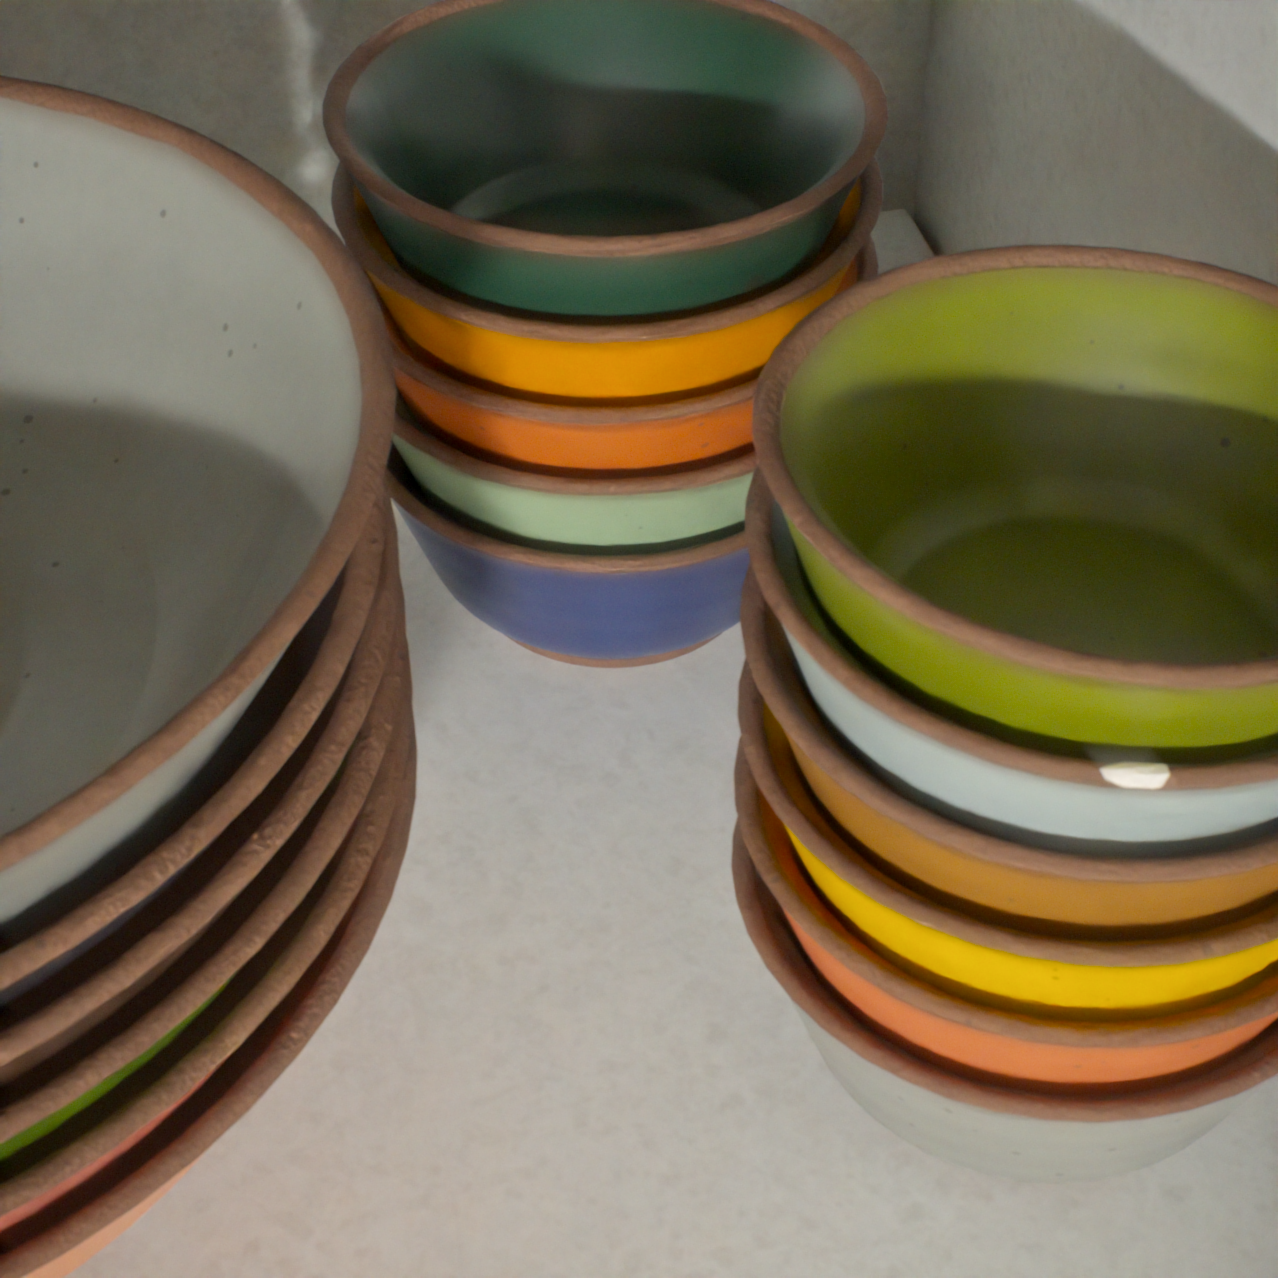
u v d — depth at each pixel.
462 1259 0.325
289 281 0.316
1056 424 0.318
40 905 0.255
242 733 0.291
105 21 0.459
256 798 0.298
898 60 0.504
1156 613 0.304
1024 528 0.317
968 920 0.282
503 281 0.349
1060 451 0.319
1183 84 0.386
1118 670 0.250
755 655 0.294
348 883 0.293
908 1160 0.337
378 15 0.471
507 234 0.340
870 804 0.277
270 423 0.311
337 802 0.288
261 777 0.264
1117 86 0.411
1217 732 0.261
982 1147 0.314
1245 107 0.366
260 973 0.294
